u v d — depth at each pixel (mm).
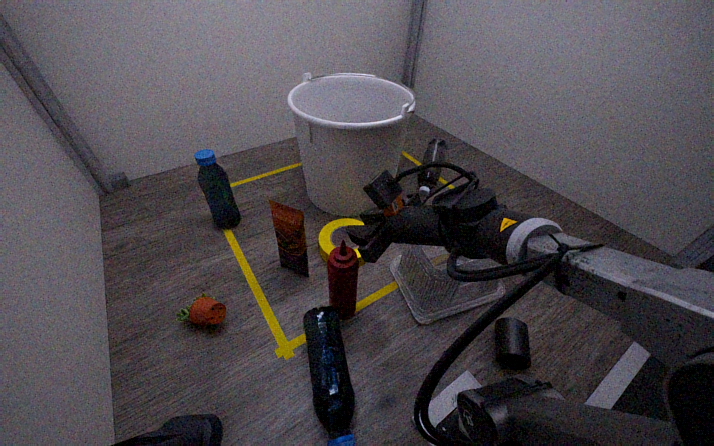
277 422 464
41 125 664
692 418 142
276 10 855
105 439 420
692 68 611
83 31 669
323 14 934
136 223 772
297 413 474
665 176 706
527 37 843
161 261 685
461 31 1002
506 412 318
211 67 849
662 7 615
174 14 738
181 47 784
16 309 360
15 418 298
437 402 483
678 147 670
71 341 439
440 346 561
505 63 919
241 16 817
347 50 1049
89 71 713
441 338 572
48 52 658
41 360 365
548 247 244
